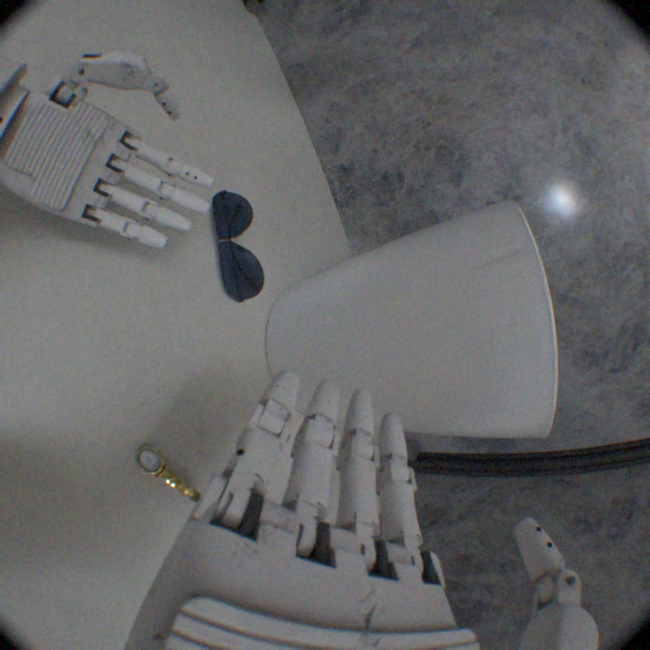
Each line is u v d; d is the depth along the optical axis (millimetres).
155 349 230
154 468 186
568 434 367
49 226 150
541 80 207
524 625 140
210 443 257
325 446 96
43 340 146
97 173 124
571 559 191
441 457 553
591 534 203
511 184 322
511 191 327
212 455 256
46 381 143
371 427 116
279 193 395
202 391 262
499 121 288
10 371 117
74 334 169
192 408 250
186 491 182
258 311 336
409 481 99
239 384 299
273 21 394
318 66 408
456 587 263
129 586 139
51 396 145
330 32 353
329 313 265
